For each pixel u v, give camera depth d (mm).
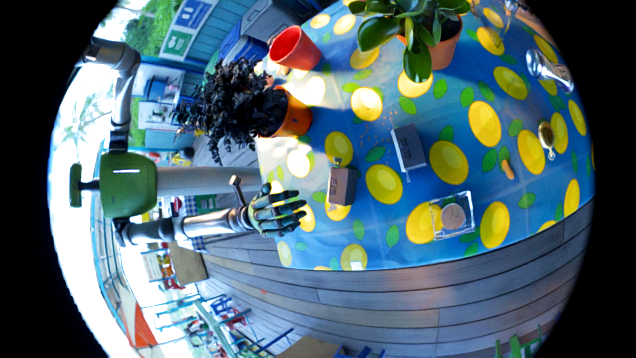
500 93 164
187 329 1522
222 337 1570
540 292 298
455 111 224
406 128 241
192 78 1743
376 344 1030
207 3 770
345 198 310
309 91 400
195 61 1452
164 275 3916
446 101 231
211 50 1456
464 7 92
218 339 1538
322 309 1348
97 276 944
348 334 1191
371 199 324
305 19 1348
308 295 1431
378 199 316
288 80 443
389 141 299
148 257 2311
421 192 270
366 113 321
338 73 351
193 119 229
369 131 320
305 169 414
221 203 2374
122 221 393
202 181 746
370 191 325
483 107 191
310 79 397
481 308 603
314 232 406
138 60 214
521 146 153
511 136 164
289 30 318
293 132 370
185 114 218
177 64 1349
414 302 896
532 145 136
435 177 255
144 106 1584
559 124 79
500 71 152
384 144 305
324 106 377
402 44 259
